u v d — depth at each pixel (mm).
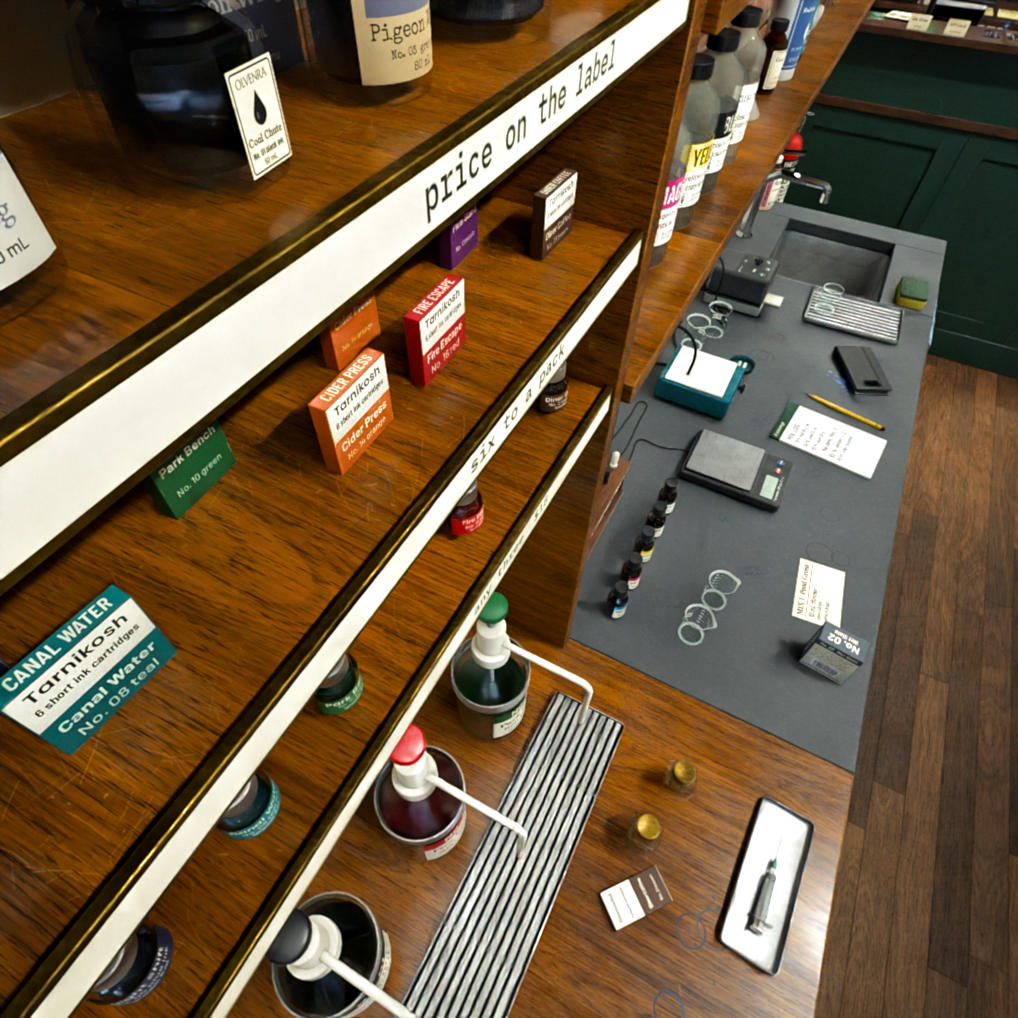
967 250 2647
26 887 206
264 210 183
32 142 205
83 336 144
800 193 2785
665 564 1112
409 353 349
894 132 2487
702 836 841
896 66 2352
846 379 1443
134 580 278
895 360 1491
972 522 2353
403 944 759
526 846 813
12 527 123
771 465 1232
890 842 1668
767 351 1501
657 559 1118
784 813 860
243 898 333
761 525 1172
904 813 1714
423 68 231
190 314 141
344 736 386
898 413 1375
